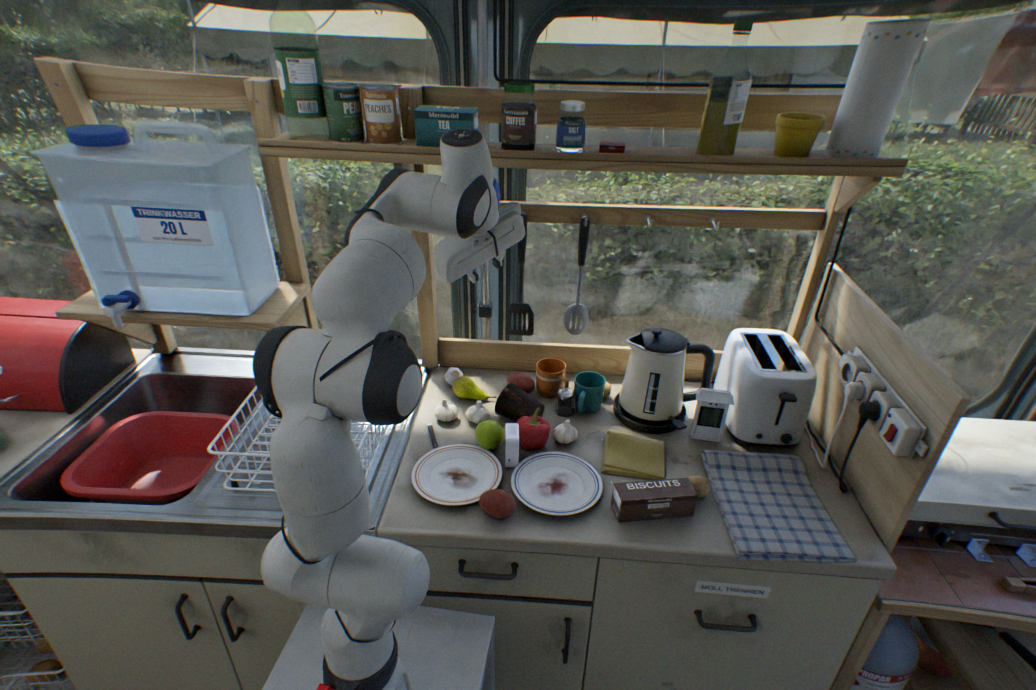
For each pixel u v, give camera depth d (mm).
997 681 1511
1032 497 1356
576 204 1461
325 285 750
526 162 1248
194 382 1685
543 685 1482
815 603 1259
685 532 1224
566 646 1334
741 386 1418
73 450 1447
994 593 1298
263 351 770
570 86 5885
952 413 1042
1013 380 1739
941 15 10266
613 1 1306
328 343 761
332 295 747
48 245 4386
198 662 1514
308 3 1366
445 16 1342
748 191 3947
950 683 1775
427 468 1353
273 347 767
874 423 1205
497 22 1340
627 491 1231
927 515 1353
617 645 1380
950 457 1458
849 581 1217
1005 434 1538
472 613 1256
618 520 1238
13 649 1794
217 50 4322
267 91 1356
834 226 1424
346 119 1276
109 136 1282
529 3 1320
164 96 1409
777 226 1454
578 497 1291
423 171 1414
